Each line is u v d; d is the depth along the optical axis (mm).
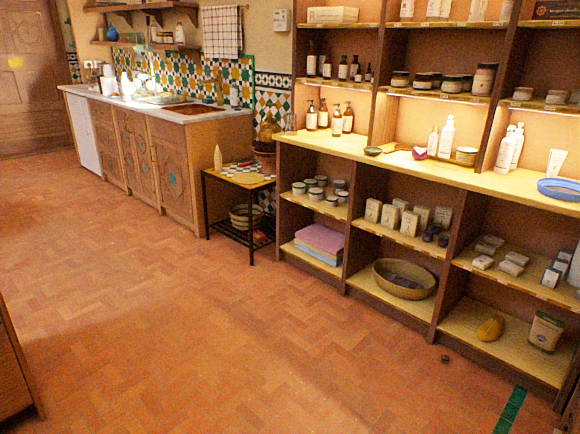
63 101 4998
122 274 2433
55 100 4931
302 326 2025
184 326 2008
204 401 1598
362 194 2052
